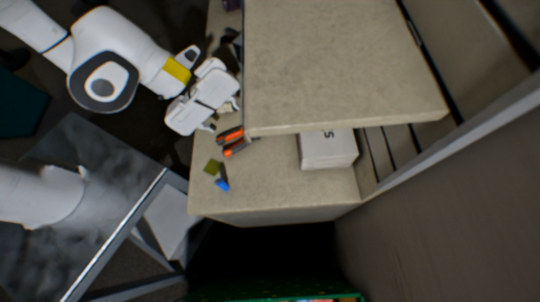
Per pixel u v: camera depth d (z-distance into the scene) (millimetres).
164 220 1080
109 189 585
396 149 343
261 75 263
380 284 505
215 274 1241
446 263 280
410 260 365
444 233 278
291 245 1276
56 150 652
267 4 322
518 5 156
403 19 287
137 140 1673
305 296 592
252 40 291
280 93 249
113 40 362
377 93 239
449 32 219
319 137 515
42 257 522
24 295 490
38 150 657
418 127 282
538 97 154
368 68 255
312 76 257
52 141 668
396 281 423
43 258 521
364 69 255
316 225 1216
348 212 725
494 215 208
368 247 563
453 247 265
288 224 1030
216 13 899
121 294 662
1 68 1590
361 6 304
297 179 569
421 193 319
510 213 193
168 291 1223
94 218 554
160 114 1765
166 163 1569
